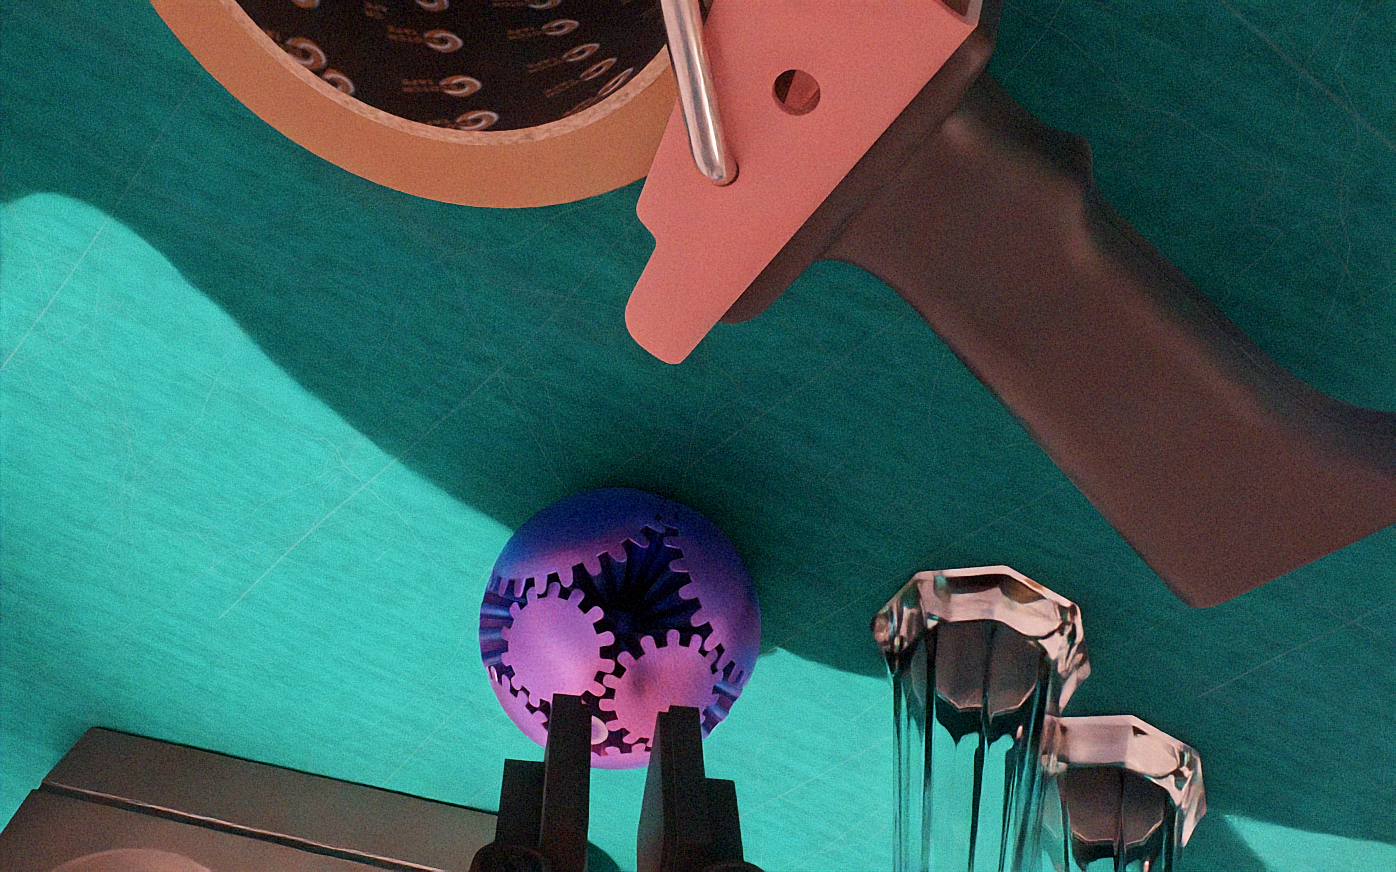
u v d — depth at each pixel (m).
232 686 0.395
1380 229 0.248
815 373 0.290
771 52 0.183
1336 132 0.239
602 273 0.285
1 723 0.429
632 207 0.274
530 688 0.285
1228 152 0.244
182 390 0.328
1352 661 0.310
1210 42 0.233
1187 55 0.235
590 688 0.280
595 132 0.202
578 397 0.306
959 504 0.304
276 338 0.313
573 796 0.229
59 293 0.317
